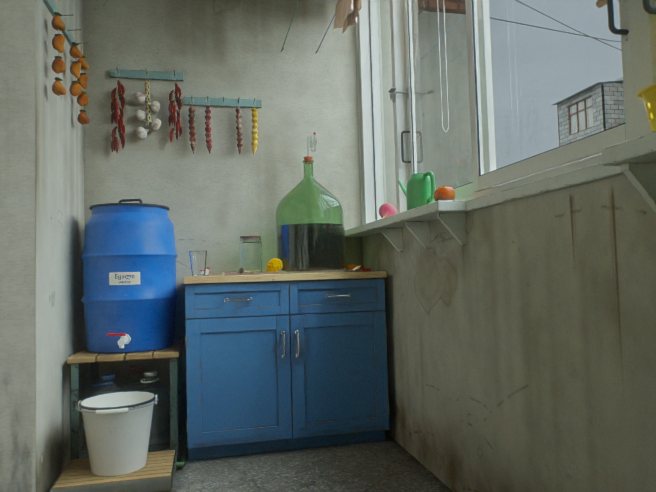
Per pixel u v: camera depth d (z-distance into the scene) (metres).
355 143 2.843
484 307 1.586
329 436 2.320
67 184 2.239
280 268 2.389
